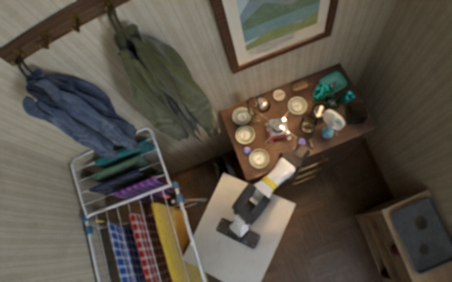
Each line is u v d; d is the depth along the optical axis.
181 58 0.999
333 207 1.920
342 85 1.363
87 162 1.575
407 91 1.231
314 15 0.985
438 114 1.064
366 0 0.994
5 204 0.992
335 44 1.233
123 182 1.430
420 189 1.400
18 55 0.733
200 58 1.054
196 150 1.944
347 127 1.299
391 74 1.314
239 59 1.113
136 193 1.444
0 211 0.957
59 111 0.817
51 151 1.328
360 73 1.614
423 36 0.981
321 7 0.953
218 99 1.387
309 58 1.284
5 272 0.870
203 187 2.219
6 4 0.602
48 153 1.336
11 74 0.807
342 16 1.052
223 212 1.318
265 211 1.269
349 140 1.293
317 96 1.358
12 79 0.827
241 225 1.011
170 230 1.367
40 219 1.145
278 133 1.327
